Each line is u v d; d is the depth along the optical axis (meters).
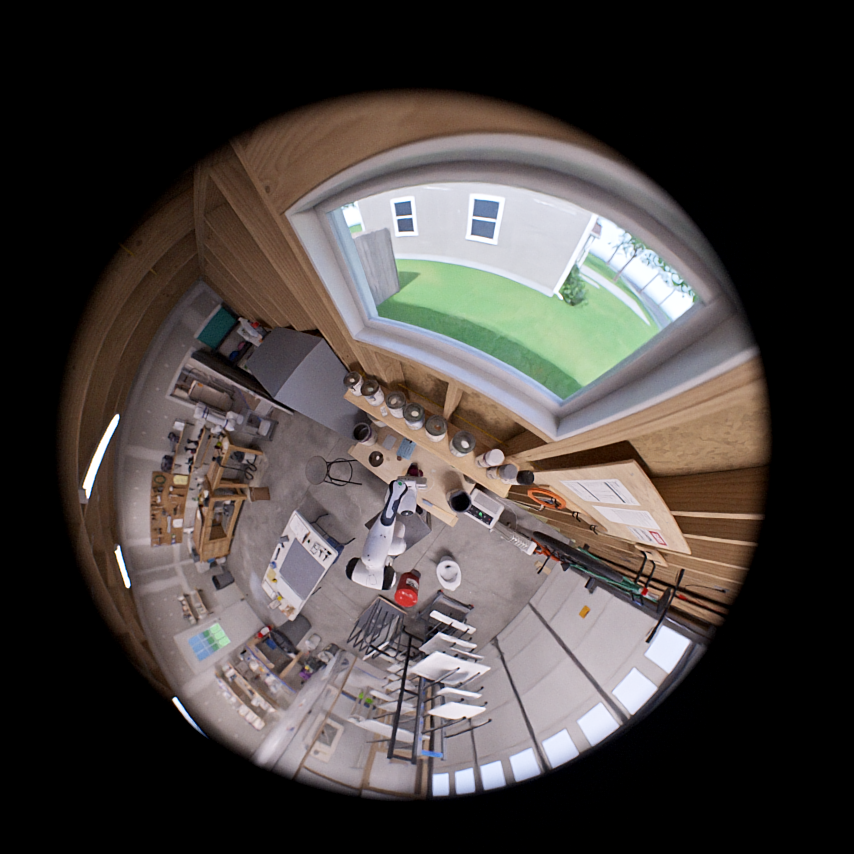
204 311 0.684
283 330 0.821
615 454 0.320
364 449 1.336
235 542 2.154
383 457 1.290
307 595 1.173
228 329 1.048
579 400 0.273
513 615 1.396
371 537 0.535
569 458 0.554
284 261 0.259
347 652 1.410
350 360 0.918
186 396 1.748
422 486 0.892
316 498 2.197
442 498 1.170
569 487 0.492
